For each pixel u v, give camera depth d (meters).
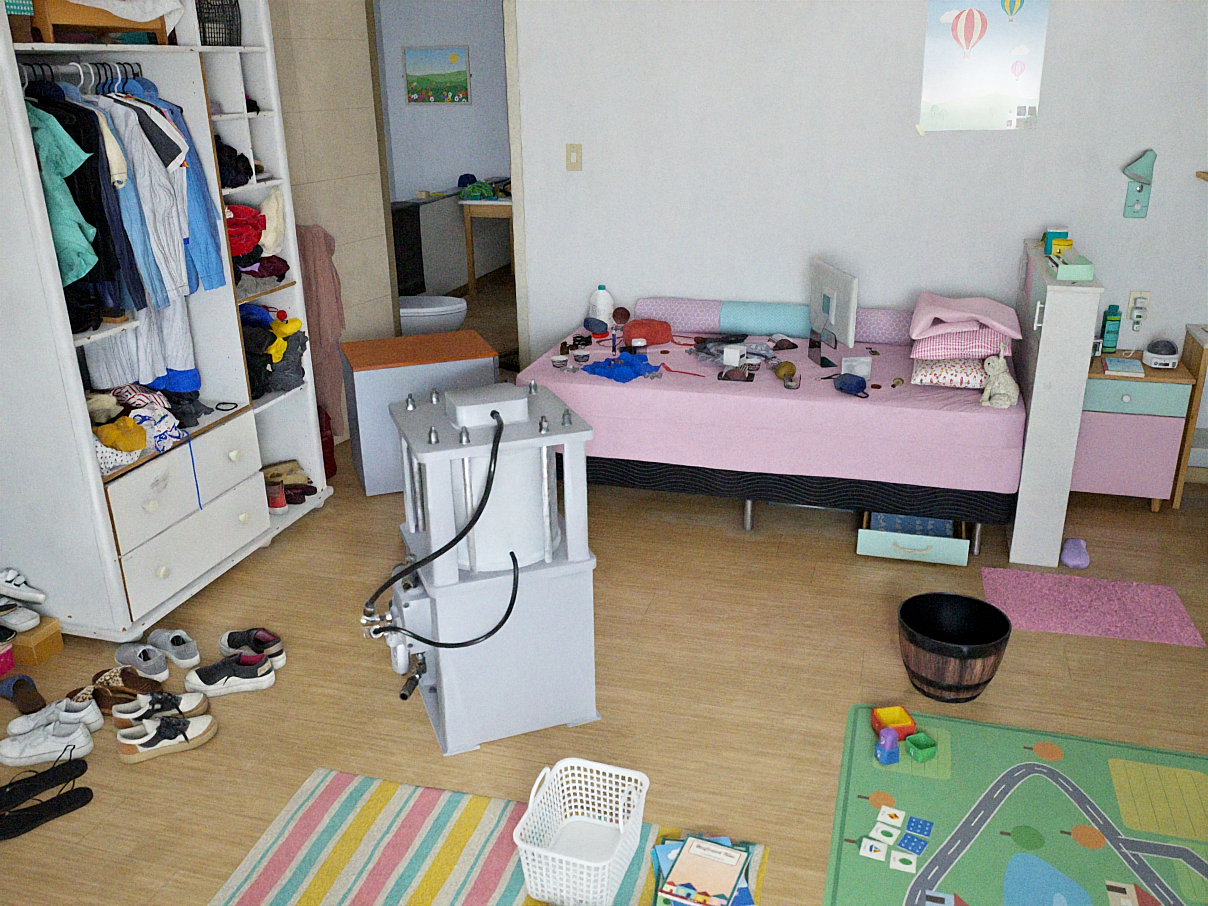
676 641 3.219
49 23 2.760
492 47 8.472
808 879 2.275
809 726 2.797
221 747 2.752
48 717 2.788
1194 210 4.003
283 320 4.002
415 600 2.657
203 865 2.344
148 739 2.687
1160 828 2.400
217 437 3.533
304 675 3.072
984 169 4.168
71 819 2.495
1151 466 3.979
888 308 4.469
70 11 2.835
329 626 3.340
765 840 2.391
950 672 2.802
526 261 4.872
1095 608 3.359
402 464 2.786
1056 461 3.516
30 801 2.560
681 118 4.443
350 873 2.306
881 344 4.369
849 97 4.221
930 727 2.777
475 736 2.720
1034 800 2.498
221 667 2.972
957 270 4.332
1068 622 3.280
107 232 3.043
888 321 4.305
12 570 3.191
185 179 3.317
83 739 2.710
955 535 3.858
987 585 3.523
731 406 3.785
